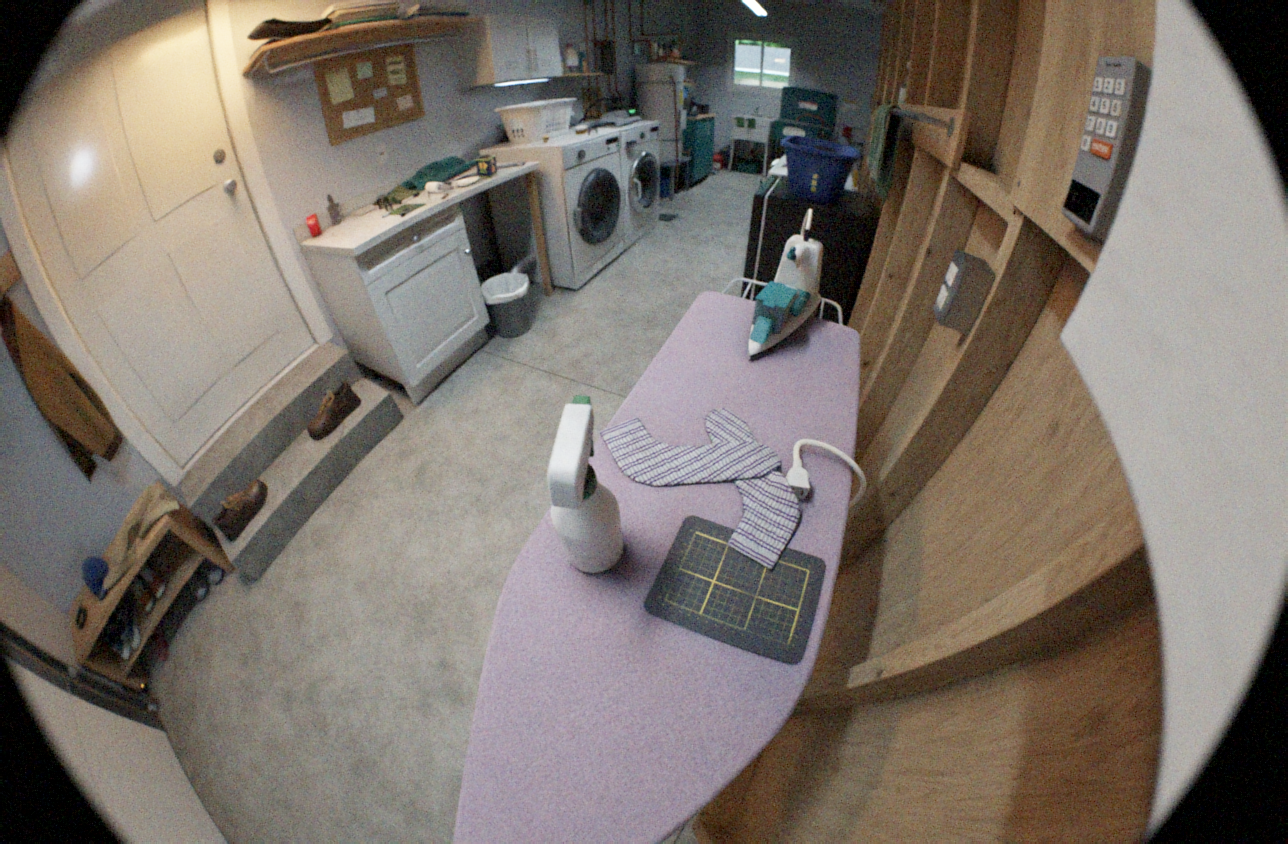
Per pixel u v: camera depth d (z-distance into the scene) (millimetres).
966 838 118
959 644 249
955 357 481
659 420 579
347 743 743
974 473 464
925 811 193
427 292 1650
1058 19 125
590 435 330
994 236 511
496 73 1734
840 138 4575
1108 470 191
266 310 1385
